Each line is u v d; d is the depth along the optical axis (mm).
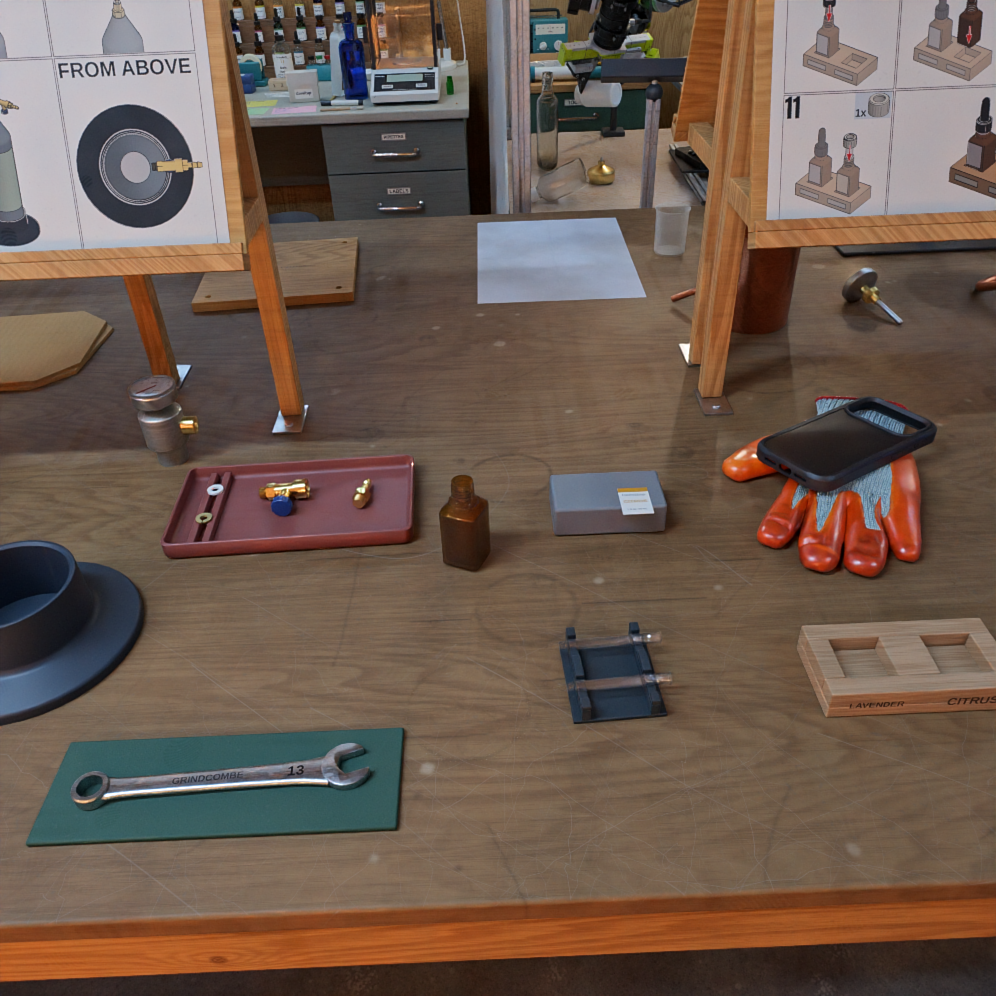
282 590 647
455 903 448
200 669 585
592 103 1675
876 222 623
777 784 498
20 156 616
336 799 495
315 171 3216
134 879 464
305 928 455
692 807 488
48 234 630
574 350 949
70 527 719
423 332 998
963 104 616
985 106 617
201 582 657
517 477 756
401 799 498
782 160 624
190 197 625
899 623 568
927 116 618
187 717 552
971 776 498
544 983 1247
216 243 621
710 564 655
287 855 472
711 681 562
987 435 785
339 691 566
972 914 487
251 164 705
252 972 1273
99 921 447
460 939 487
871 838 469
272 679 576
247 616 626
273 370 818
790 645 585
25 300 1113
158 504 741
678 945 499
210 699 564
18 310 1088
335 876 462
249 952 489
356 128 2492
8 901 456
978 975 1237
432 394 880
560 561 663
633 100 2675
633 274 1116
